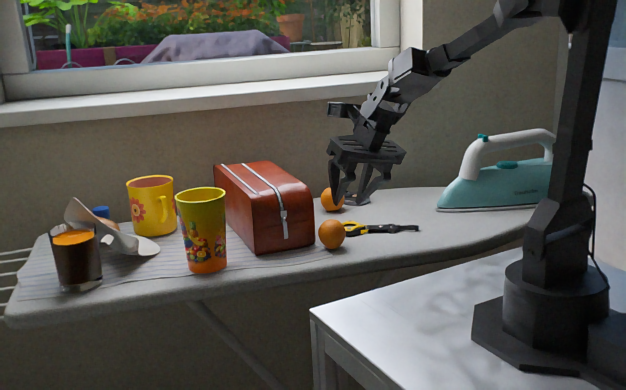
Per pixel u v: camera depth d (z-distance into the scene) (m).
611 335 0.751
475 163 1.272
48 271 1.108
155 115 1.357
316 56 1.539
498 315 0.900
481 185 1.282
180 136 1.381
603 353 0.749
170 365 1.519
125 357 1.486
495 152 1.581
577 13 0.719
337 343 0.905
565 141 0.768
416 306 0.957
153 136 1.367
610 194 2.661
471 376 0.780
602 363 0.753
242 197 1.131
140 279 1.056
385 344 0.859
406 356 0.828
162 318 1.483
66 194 1.356
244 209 1.124
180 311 1.489
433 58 0.909
